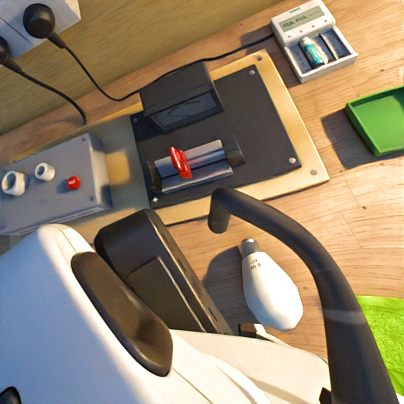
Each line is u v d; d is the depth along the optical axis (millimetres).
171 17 515
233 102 461
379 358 68
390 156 363
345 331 69
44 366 58
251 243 384
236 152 391
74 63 576
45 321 62
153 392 51
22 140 697
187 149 470
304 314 351
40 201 529
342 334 69
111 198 514
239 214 76
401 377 317
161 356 60
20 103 662
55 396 55
